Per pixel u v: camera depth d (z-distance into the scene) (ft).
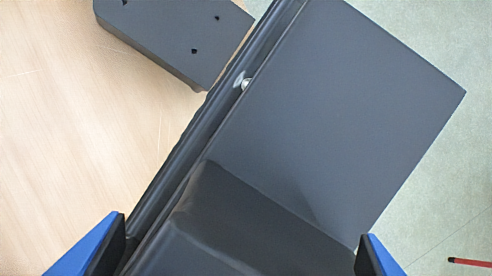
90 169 1.486
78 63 1.478
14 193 1.401
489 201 5.193
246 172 0.652
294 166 0.652
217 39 1.450
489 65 5.242
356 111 0.642
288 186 0.657
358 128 0.646
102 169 1.500
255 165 0.651
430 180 4.873
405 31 4.800
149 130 1.557
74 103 1.472
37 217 1.424
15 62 1.409
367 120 0.645
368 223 0.669
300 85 0.635
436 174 4.905
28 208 1.415
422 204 4.829
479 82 5.172
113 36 1.520
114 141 1.515
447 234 4.950
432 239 4.872
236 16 1.474
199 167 0.607
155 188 0.986
